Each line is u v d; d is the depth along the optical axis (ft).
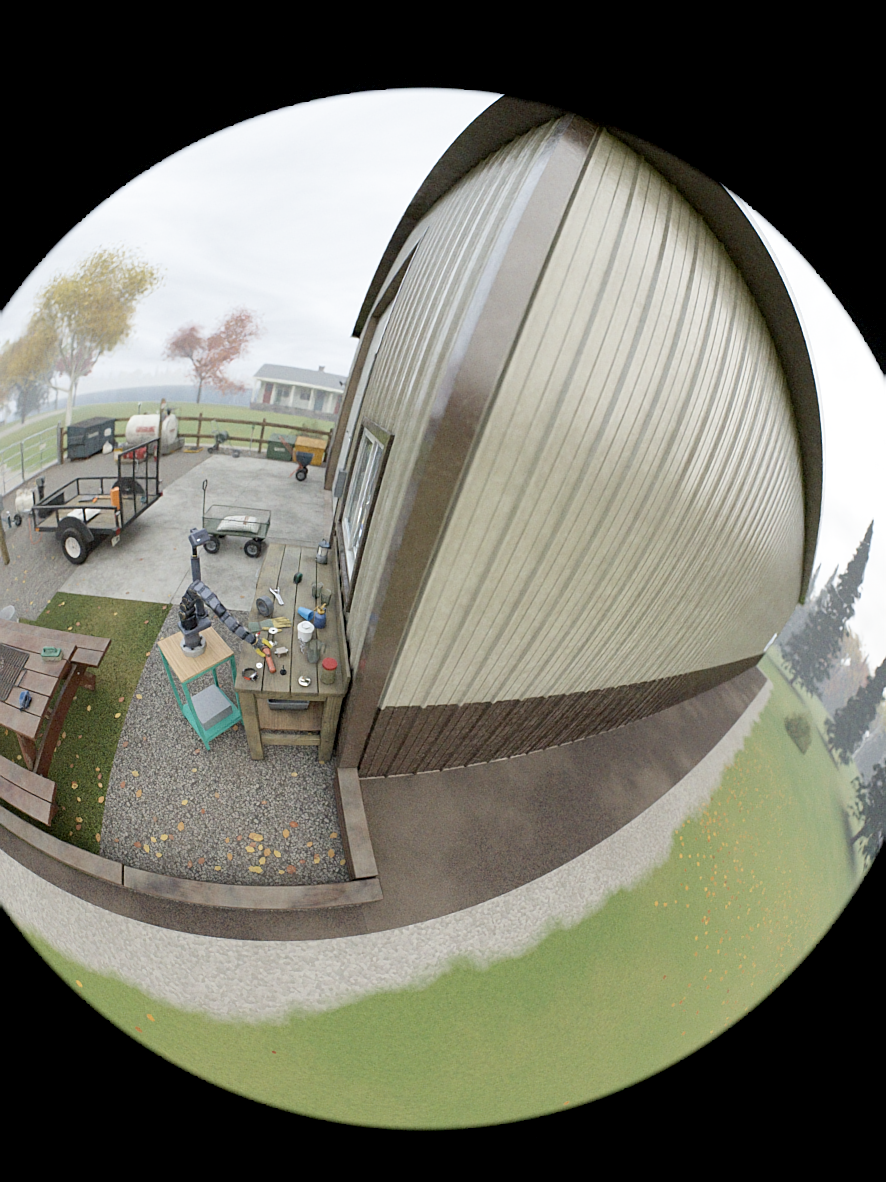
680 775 9.435
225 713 6.131
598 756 9.460
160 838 3.665
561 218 1.198
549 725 7.747
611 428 2.988
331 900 3.700
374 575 4.380
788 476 4.723
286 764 6.375
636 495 3.728
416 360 3.709
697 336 2.140
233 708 6.480
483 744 7.124
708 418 3.030
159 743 5.266
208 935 2.594
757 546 6.302
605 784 8.458
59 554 7.517
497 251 1.613
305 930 3.524
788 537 7.245
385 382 5.698
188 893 2.715
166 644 4.763
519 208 1.178
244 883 3.846
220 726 5.969
